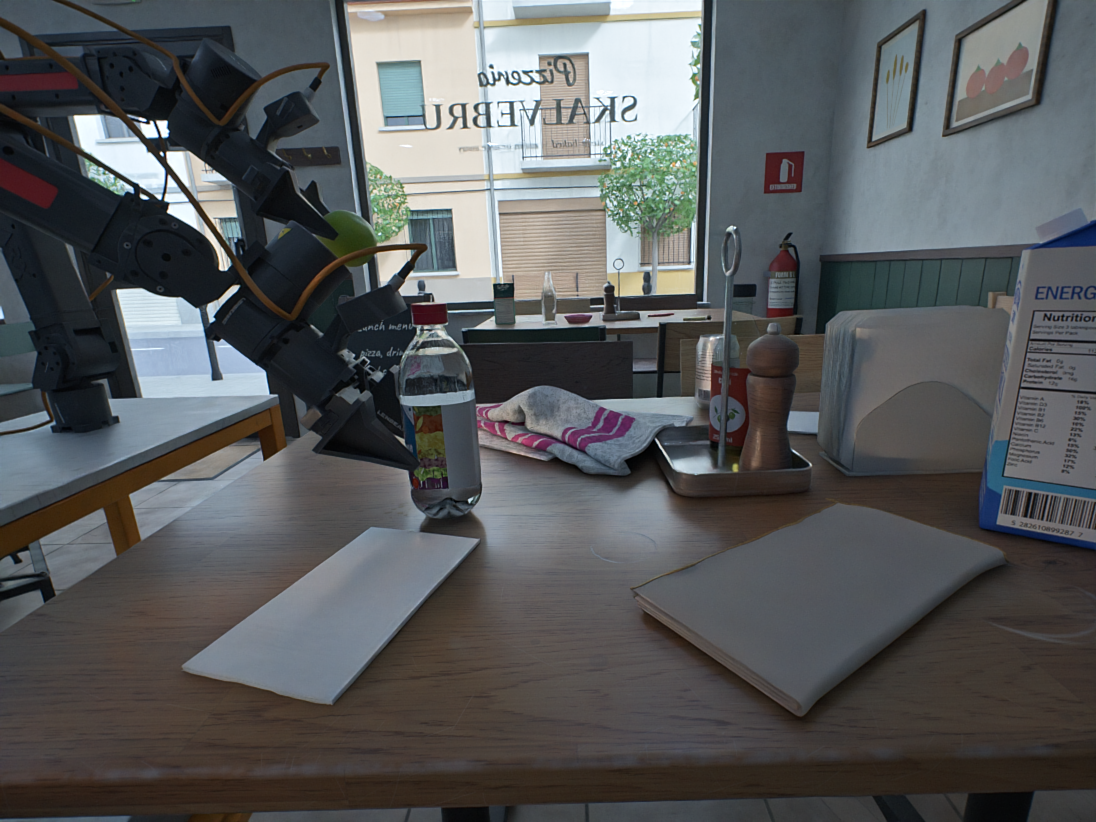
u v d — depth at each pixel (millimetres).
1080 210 412
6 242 688
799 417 805
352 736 282
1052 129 1652
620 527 498
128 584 433
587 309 3202
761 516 509
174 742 283
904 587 371
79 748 281
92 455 647
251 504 579
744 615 348
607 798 268
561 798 268
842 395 586
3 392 2898
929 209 2224
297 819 1036
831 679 295
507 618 374
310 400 477
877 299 2601
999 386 487
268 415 923
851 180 2825
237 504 580
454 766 265
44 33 2926
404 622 370
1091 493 421
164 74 610
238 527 526
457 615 379
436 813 1037
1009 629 344
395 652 344
